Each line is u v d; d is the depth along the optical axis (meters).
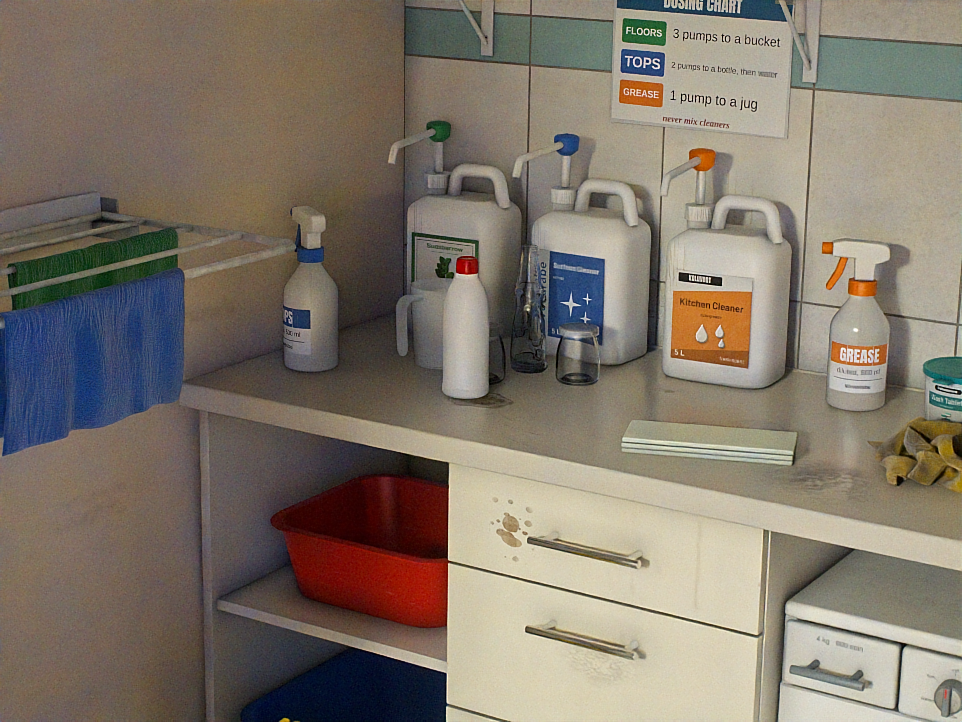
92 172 2.733
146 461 2.924
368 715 3.414
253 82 3.003
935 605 2.558
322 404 2.833
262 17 2.998
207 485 3.011
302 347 2.987
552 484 2.613
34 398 2.162
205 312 2.989
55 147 2.665
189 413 2.992
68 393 2.207
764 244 2.904
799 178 2.988
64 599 2.816
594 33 3.126
